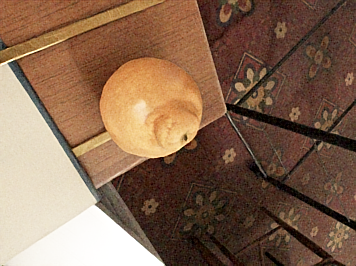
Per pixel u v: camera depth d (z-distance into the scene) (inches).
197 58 9.86
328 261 48.54
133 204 48.34
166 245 53.93
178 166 50.55
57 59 7.89
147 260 19.94
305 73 59.11
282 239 70.29
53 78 7.96
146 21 8.74
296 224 71.37
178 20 9.19
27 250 15.90
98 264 18.22
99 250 17.99
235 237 62.23
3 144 7.74
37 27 7.48
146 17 8.70
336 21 59.36
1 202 7.89
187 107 6.85
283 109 58.88
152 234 51.77
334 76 63.53
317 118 64.56
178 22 9.21
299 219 71.40
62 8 7.63
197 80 10.08
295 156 64.46
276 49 53.92
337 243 83.11
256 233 65.14
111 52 8.50
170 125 6.43
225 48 48.73
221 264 48.38
